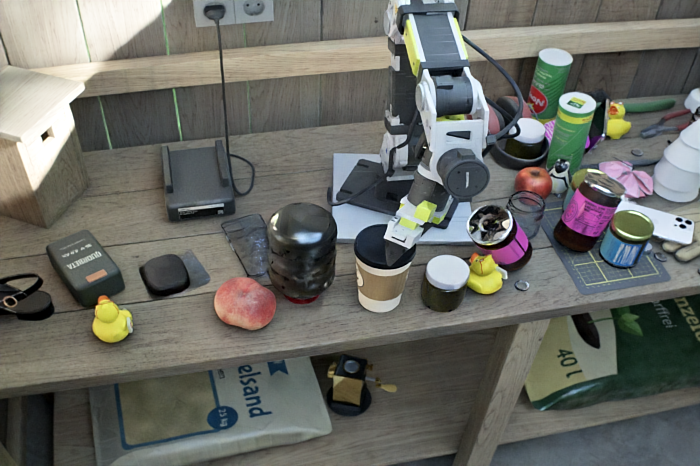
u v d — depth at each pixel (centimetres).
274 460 182.3
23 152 125.2
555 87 157.4
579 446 207.4
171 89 152.6
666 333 200.6
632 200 151.0
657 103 170.6
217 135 164.1
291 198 147.4
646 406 196.7
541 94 159.4
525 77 170.0
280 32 148.0
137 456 172.0
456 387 199.2
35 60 140.5
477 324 129.0
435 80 104.8
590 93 171.3
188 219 141.0
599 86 176.7
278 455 183.3
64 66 142.5
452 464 202.5
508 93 172.6
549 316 132.2
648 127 166.5
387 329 126.2
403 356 205.6
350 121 169.2
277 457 183.0
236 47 148.4
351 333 125.3
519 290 133.0
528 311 129.9
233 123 162.6
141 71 143.8
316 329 125.6
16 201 135.7
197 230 140.4
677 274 137.3
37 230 138.7
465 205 145.9
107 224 140.5
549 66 153.8
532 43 158.6
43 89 127.8
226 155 155.6
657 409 196.2
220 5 135.9
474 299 131.4
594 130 161.5
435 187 111.8
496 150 154.8
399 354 206.0
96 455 175.9
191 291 130.1
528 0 154.2
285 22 146.5
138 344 121.9
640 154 161.6
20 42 136.9
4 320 124.0
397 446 186.4
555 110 163.0
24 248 135.4
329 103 164.1
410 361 204.5
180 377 187.9
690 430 211.7
